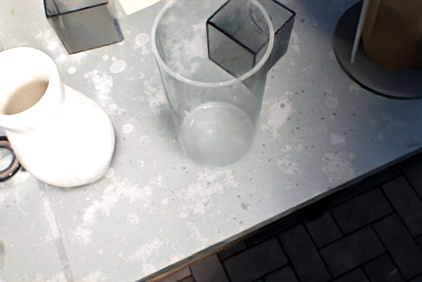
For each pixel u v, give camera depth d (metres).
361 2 0.547
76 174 0.386
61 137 0.346
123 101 0.507
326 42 0.534
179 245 0.435
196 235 0.439
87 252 0.435
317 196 0.456
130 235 0.441
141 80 0.519
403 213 1.343
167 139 0.485
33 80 0.350
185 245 0.435
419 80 0.497
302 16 0.552
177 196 0.457
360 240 1.312
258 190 0.457
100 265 0.429
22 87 0.354
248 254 1.304
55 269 0.429
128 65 0.528
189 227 0.443
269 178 0.462
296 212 1.129
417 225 1.327
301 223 1.341
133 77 0.521
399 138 0.478
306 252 1.301
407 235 1.315
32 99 0.387
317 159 0.470
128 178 0.467
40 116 0.309
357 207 1.355
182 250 0.433
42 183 0.466
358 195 1.376
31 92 0.373
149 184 0.463
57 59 0.535
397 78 0.498
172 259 0.430
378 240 1.310
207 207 0.451
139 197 0.457
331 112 0.493
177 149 0.479
